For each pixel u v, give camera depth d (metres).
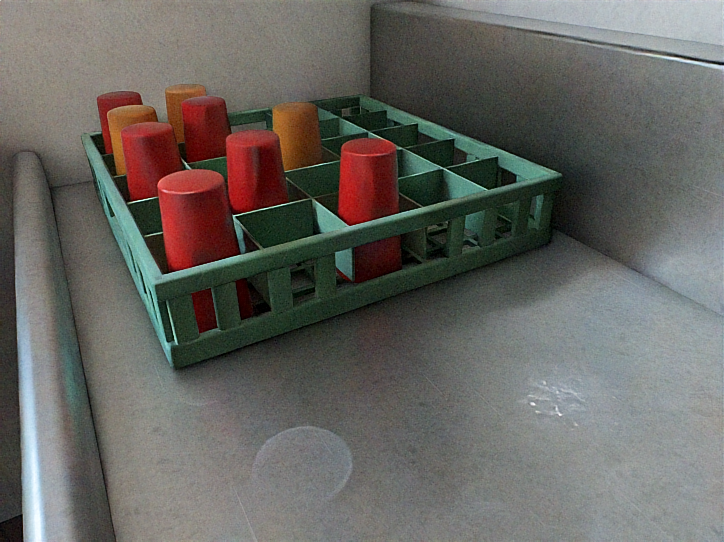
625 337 0.558
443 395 0.487
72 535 0.298
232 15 0.933
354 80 1.102
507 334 0.563
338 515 0.385
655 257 0.644
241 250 0.590
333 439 0.444
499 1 0.890
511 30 0.750
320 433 0.450
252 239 0.544
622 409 0.472
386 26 1.007
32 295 0.501
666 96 0.583
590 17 0.754
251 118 0.946
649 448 0.435
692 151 0.574
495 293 0.629
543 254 0.708
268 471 0.417
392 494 0.399
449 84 0.892
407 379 0.505
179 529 0.376
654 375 0.509
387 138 0.879
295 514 0.386
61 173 0.911
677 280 0.627
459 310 0.600
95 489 0.345
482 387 0.496
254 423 0.459
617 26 0.723
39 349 0.434
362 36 1.068
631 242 0.668
